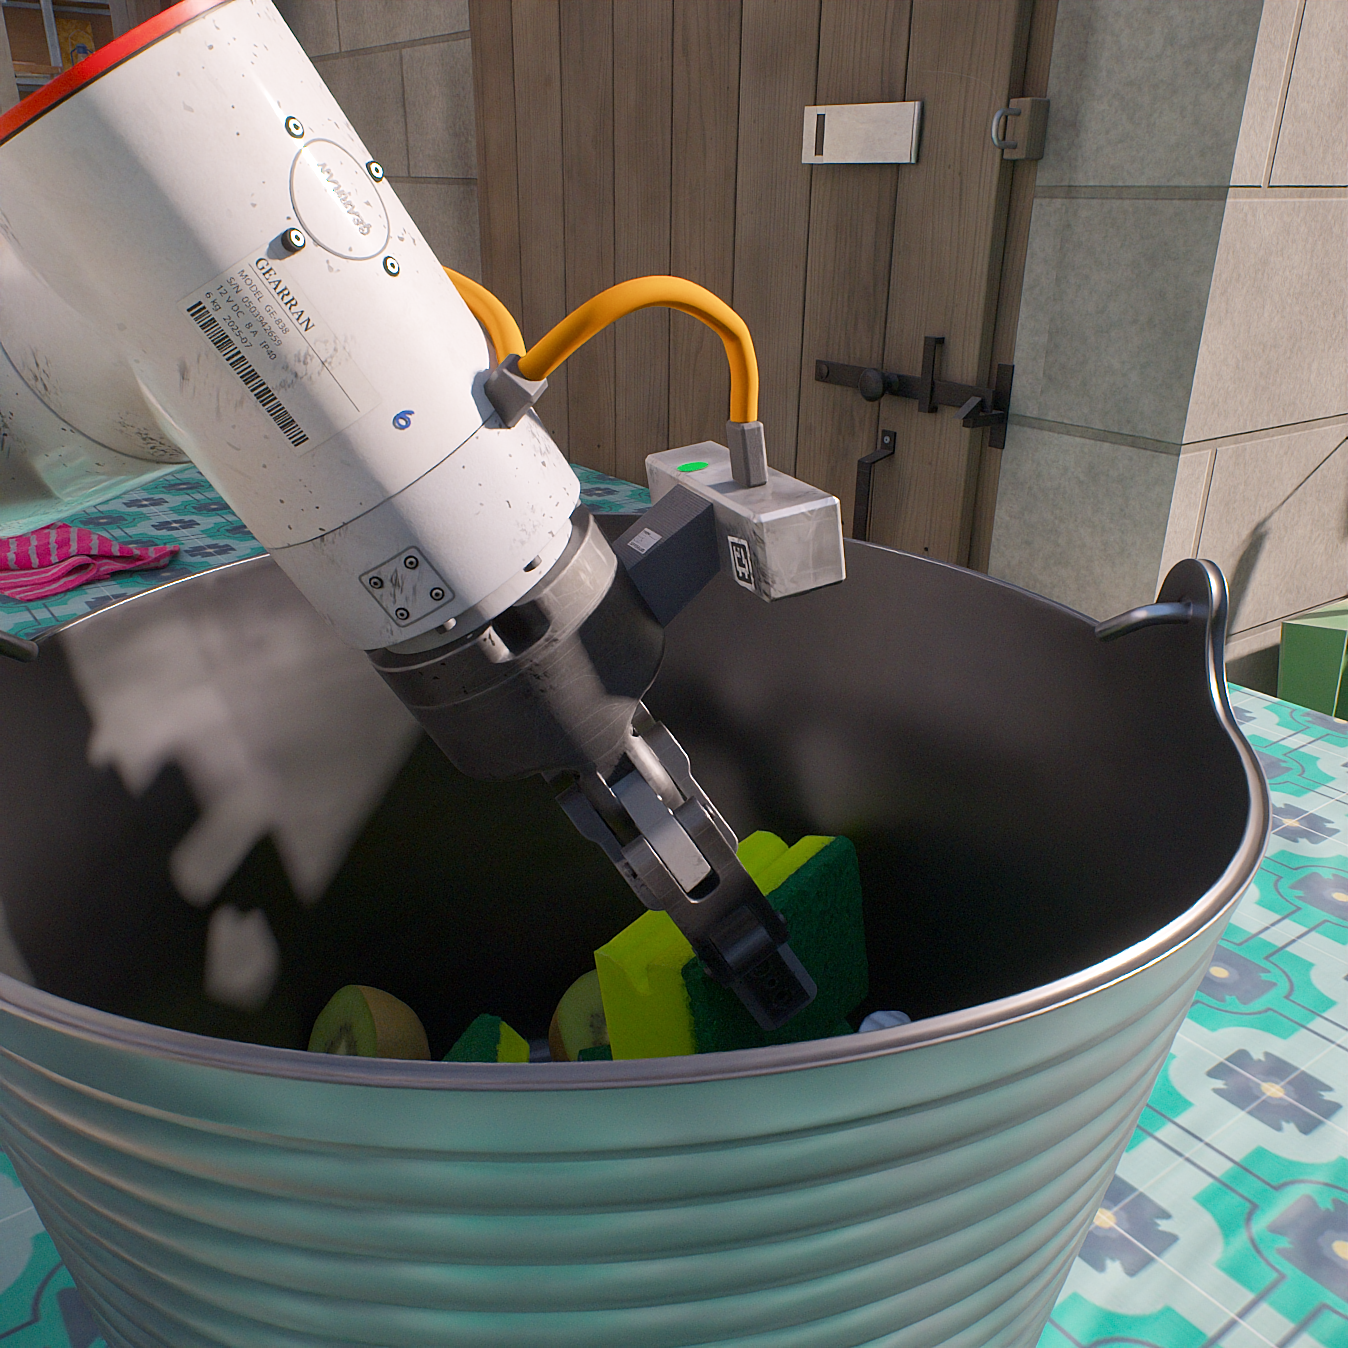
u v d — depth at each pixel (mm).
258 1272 209
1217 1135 485
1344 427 1181
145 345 267
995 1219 227
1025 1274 253
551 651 316
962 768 429
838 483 1340
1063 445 1121
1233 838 277
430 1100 175
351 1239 197
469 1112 176
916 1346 238
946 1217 217
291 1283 207
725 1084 176
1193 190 975
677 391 1544
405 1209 190
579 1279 199
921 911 448
